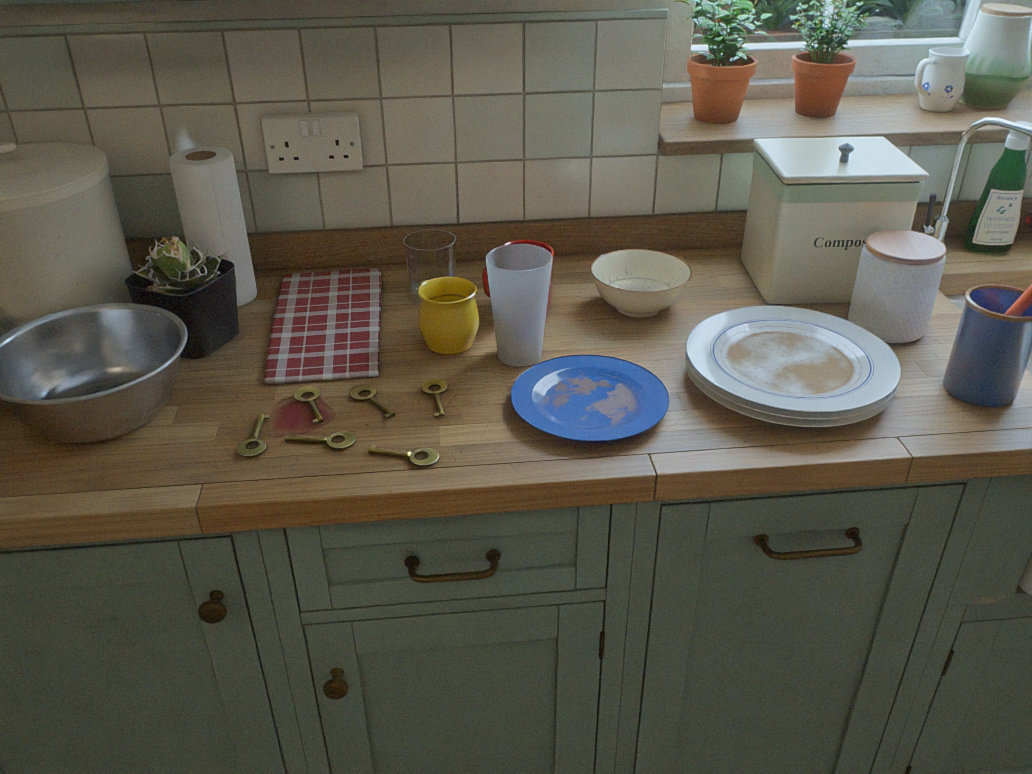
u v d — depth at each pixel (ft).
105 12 4.247
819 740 4.605
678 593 3.899
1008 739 4.771
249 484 3.375
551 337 4.297
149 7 4.254
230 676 3.890
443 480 3.387
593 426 3.634
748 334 4.107
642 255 4.645
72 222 3.877
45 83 4.363
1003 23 4.982
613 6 4.461
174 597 3.649
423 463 3.447
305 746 4.187
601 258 4.573
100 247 4.038
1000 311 3.817
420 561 3.680
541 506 3.432
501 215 4.960
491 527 3.591
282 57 4.410
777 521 3.732
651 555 3.762
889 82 5.481
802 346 4.020
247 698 3.975
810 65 4.927
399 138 4.681
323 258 4.942
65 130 4.489
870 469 3.501
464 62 4.512
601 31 4.499
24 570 3.468
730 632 4.100
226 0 4.271
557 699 4.191
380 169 4.757
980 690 4.520
